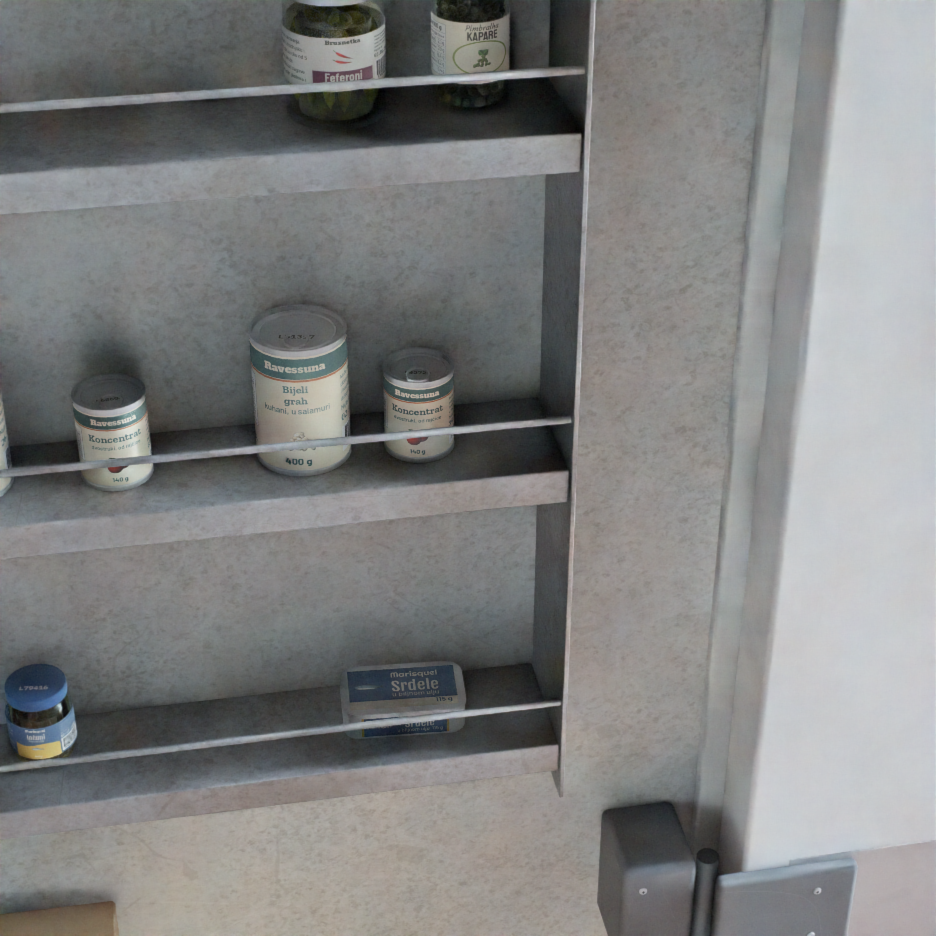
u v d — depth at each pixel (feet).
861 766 5.714
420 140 4.290
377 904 6.094
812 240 4.705
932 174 4.650
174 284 4.781
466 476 4.806
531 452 4.901
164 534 4.708
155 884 5.869
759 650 5.470
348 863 5.973
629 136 4.793
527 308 5.008
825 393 4.946
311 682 5.553
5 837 5.140
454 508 4.828
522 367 5.104
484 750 5.310
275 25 4.468
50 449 4.903
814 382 4.920
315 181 4.272
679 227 4.961
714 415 5.305
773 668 5.433
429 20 4.531
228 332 4.882
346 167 4.268
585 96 4.284
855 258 4.740
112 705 5.463
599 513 5.415
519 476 4.813
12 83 4.426
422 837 5.972
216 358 4.917
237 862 5.883
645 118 4.774
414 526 5.320
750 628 5.536
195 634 5.382
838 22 4.395
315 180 4.271
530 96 4.510
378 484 4.773
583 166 4.371
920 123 4.568
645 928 5.943
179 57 4.466
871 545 5.253
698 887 5.914
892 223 4.705
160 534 4.705
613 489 5.379
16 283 4.700
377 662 5.558
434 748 5.316
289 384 4.659
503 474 4.814
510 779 5.908
